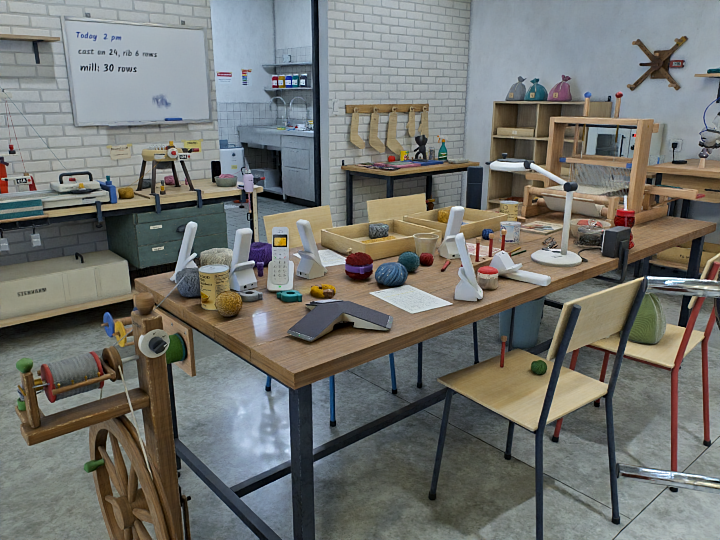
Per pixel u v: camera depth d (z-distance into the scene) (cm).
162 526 117.1
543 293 188.1
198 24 396.2
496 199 546.1
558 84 482.5
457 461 221.7
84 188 310.8
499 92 555.1
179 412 255.9
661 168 389.3
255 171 795.4
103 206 322.9
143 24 371.5
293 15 767.5
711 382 282.6
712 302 391.5
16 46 331.7
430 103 555.0
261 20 788.8
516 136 509.8
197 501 199.9
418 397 268.6
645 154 263.4
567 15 491.9
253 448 229.8
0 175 329.1
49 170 356.4
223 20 754.7
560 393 178.6
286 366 130.5
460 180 607.9
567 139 475.5
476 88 573.8
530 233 255.8
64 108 354.4
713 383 281.6
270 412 255.9
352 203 509.0
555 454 226.0
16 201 294.3
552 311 375.2
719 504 198.4
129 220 342.6
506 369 194.3
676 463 203.0
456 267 205.4
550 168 293.2
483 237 244.4
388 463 220.5
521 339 318.2
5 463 220.5
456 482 209.7
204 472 189.0
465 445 231.8
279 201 761.7
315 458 199.3
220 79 769.1
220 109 777.7
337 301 156.9
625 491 204.9
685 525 188.8
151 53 378.9
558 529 187.0
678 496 202.4
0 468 217.5
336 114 486.7
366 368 297.0
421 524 189.2
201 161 418.8
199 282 172.7
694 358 308.3
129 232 346.3
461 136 593.7
